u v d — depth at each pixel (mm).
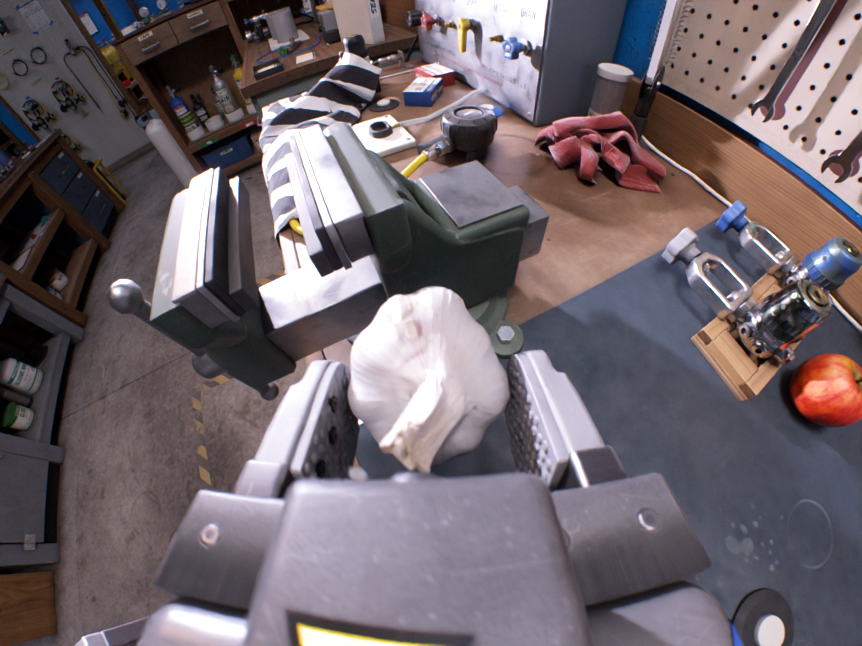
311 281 208
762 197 293
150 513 924
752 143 289
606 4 309
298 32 1175
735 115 278
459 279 213
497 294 269
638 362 239
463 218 185
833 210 219
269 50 1063
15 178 1095
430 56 626
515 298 285
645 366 237
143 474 1009
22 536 677
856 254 169
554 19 310
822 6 133
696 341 238
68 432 1107
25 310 1081
